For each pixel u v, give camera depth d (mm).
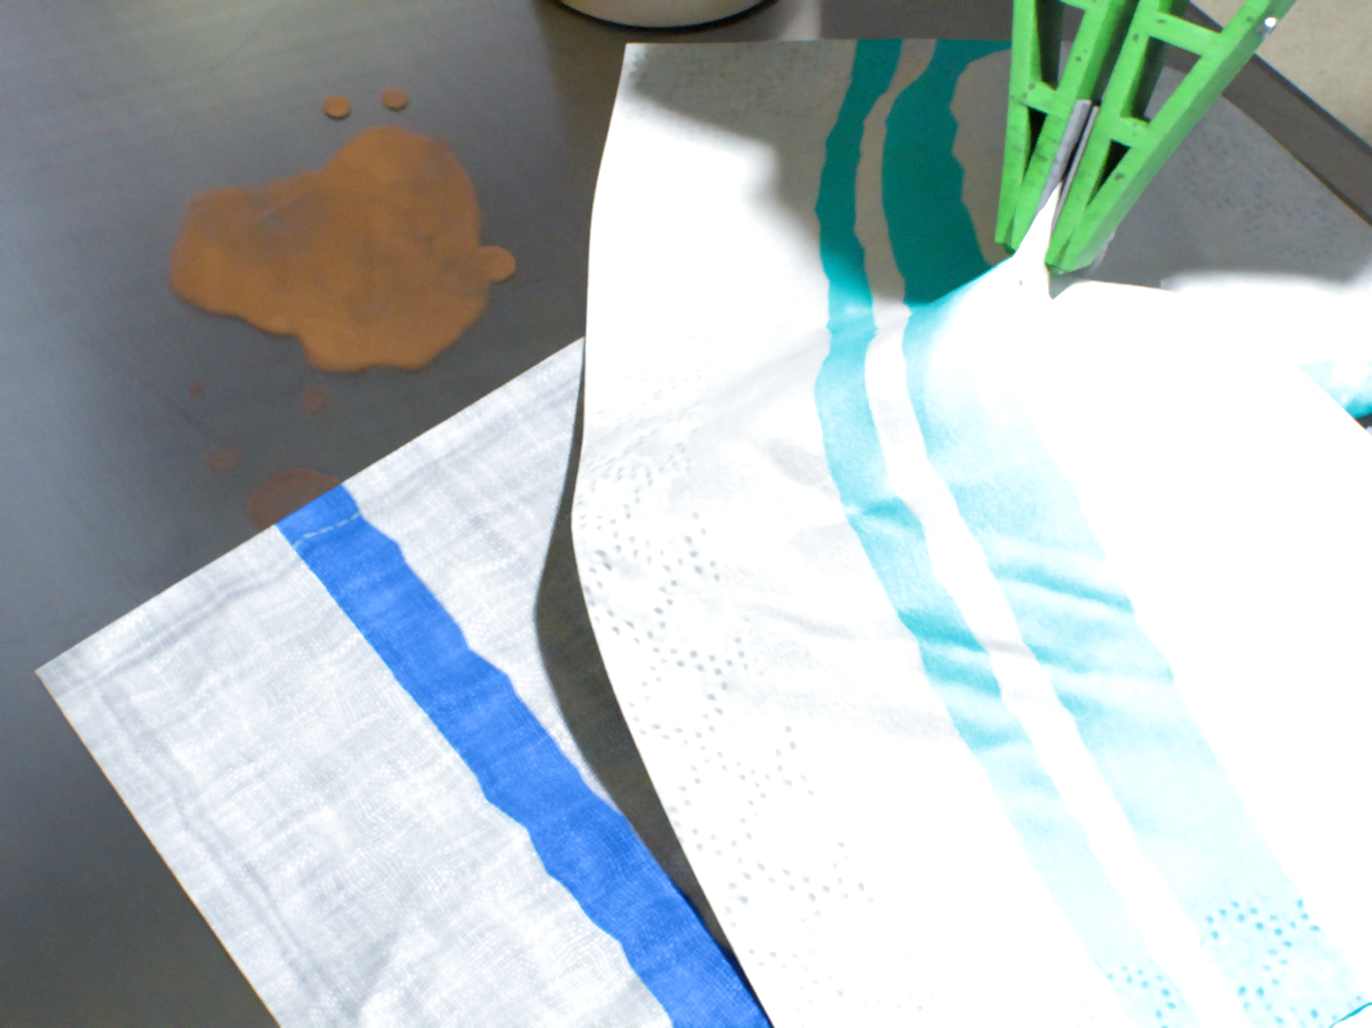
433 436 422
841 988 354
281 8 492
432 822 378
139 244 456
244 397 432
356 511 414
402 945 366
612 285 440
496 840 375
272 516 416
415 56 481
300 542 411
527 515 411
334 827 378
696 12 477
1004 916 355
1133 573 358
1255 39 353
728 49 475
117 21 493
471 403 428
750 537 364
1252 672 359
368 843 376
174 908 373
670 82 470
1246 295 413
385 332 438
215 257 452
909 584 356
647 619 368
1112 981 350
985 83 426
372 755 386
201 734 390
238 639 400
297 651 398
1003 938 354
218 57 484
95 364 439
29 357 441
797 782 362
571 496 413
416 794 381
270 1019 361
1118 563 357
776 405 370
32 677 400
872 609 357
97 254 455
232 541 414
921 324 360
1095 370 358
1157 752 358
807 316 414
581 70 475
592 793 379
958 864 357
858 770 360
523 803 379
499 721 388
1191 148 449
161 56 486
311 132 470
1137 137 351
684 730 365
